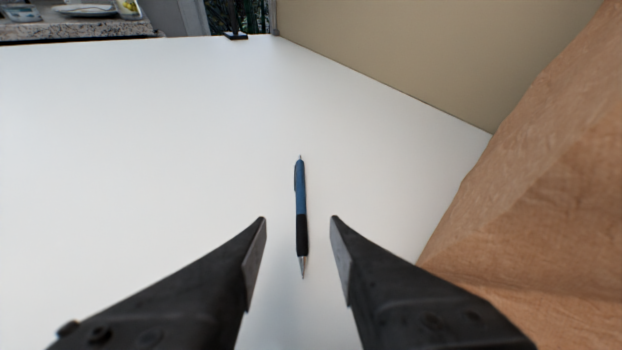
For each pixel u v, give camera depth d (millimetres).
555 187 64
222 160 227
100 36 636
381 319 51
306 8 562
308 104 346
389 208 199
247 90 365
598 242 67
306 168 230
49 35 577
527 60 268
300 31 620
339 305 135
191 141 246
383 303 54
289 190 204
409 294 56
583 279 78
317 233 172
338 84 427
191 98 325
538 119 98
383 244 170
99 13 636
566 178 61
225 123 281
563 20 232
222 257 73
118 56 434
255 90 368
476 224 97
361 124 314
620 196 55
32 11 554
